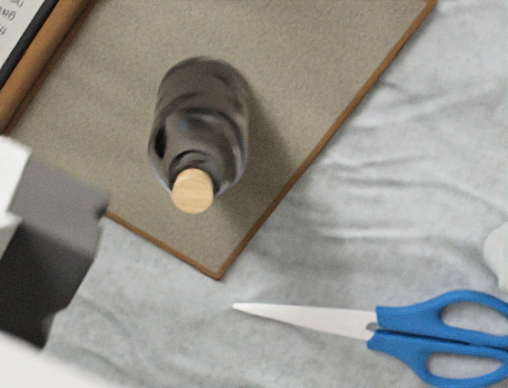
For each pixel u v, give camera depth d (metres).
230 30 0.562
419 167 0.596
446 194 0.601
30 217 0.124
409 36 0.563
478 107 0.582
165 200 0.599
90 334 0.637
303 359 0.642
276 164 0.591
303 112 0.579
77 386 0.090
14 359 0.089
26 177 0.130
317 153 0.588
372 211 0.606
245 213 0.602
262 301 0.627
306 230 0.610
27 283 0.125
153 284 0.624
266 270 0.620
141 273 0.621
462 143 0.590
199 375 0.647
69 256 0.124
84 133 0.584
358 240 0.613
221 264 0.614
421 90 0.579
